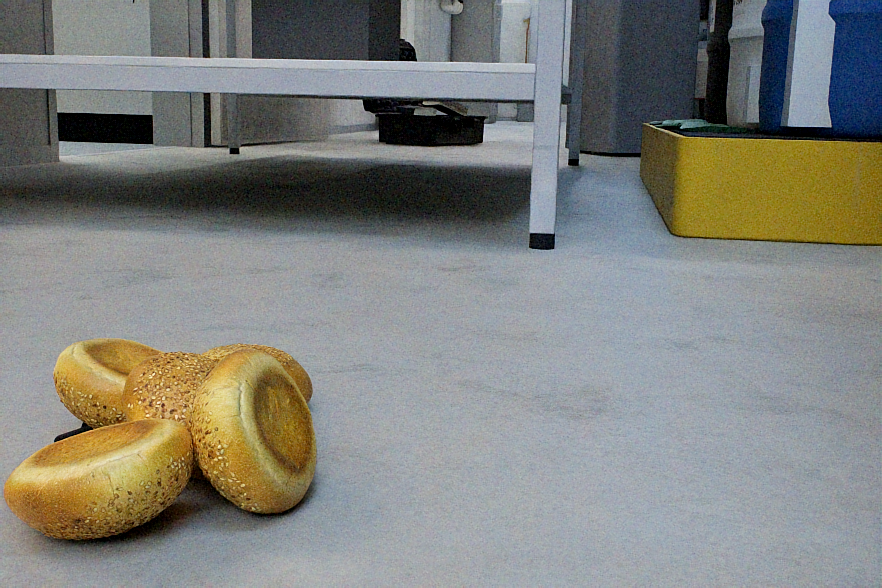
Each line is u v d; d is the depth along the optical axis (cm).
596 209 174.3
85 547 39.3
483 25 912.5
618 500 45.2
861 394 63.3
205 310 83.6
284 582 36.8
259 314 82.6
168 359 47.2
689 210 137.6
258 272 102.6
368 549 39.7
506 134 612.3
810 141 133.2
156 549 39.2
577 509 44.1
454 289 95.8
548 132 121.1
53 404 57.3
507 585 37.0
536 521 42.7
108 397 48.4
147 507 38.6
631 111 362.7
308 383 56.9
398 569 38.0
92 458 38.4
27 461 40.4
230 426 40.0
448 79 121.8
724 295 96.0
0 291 89.6
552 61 119.5
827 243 135.6
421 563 38.6
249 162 280.9
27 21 247.1
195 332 75.7
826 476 48.9
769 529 42.5
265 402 42.6
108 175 222.9
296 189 199.3
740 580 37.8
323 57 195.3
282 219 148.7
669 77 366.3
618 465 49.7
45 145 258.1
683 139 136.9
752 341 77.1
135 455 38.4
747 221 136.4
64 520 37.8
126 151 320.2
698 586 37.3
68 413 55.7
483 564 38.6
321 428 54.2
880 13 134.8
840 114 139.6
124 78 128.4
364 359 68.9
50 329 75.5
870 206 133.4
